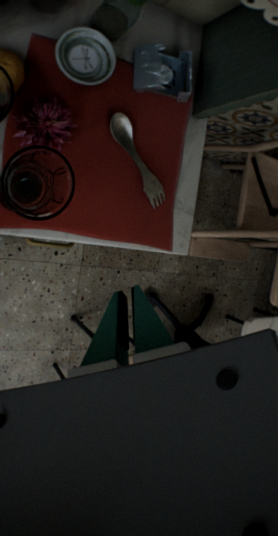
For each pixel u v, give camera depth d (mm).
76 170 499
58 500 87
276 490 68
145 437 91
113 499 82
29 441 104
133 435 93
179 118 565
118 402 102
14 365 1412
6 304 1356
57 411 108
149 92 530
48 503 87
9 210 463
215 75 520
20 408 115
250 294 2021
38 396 115
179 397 95
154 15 508
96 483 87
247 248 1504
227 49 493
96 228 530
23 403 116
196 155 595
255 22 436
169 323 1763
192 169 596
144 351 138
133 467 86
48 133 452
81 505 83
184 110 567
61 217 500
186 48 548
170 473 81
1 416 113
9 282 1348
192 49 554
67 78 465
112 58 469
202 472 78
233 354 97
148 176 542
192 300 1809
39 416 109
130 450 90
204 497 74
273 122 1032
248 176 1116
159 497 78
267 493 68
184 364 102
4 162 448
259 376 90
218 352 100
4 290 1344
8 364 1398
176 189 586
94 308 1548
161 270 1684
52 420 107
